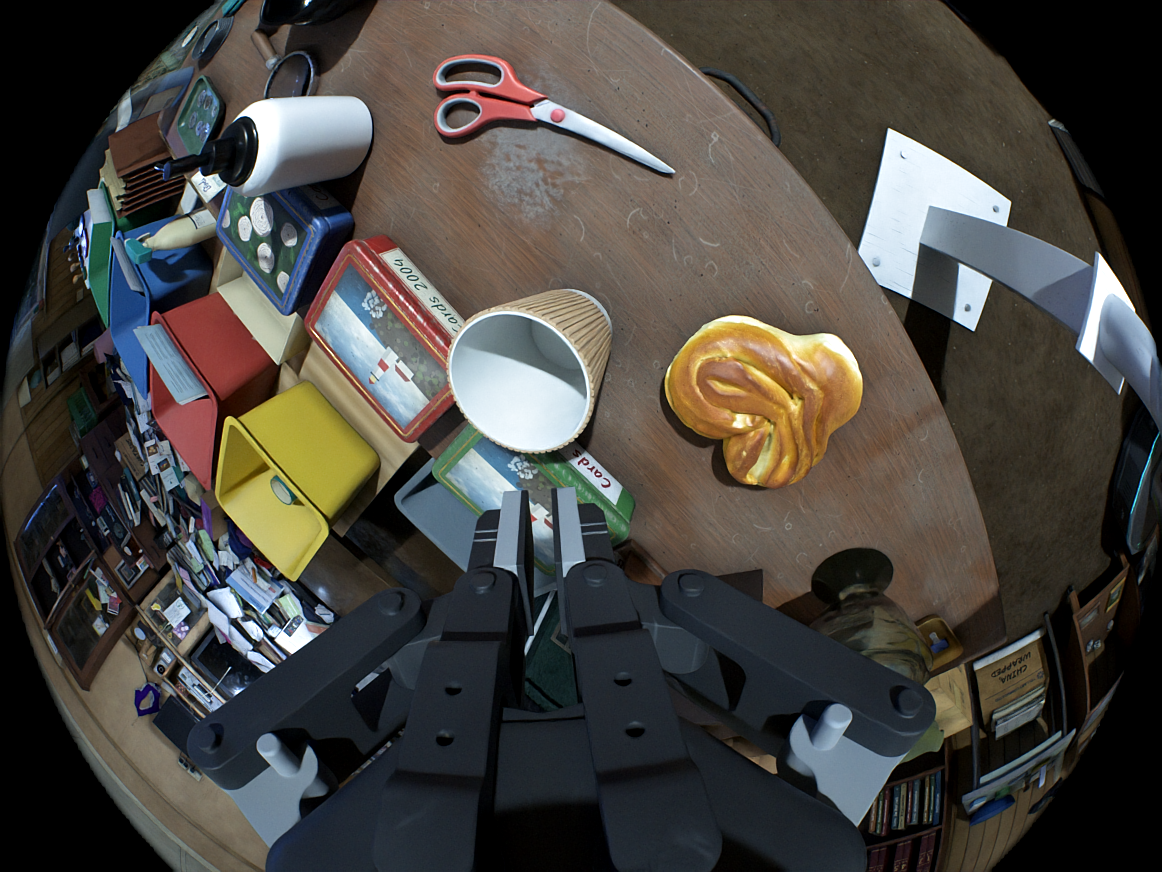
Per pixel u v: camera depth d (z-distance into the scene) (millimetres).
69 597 1487
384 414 426
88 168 351
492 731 55
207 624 2303
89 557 1615
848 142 736
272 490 1005
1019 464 952
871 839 1344
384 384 405
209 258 744
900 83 586
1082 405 752
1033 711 994
